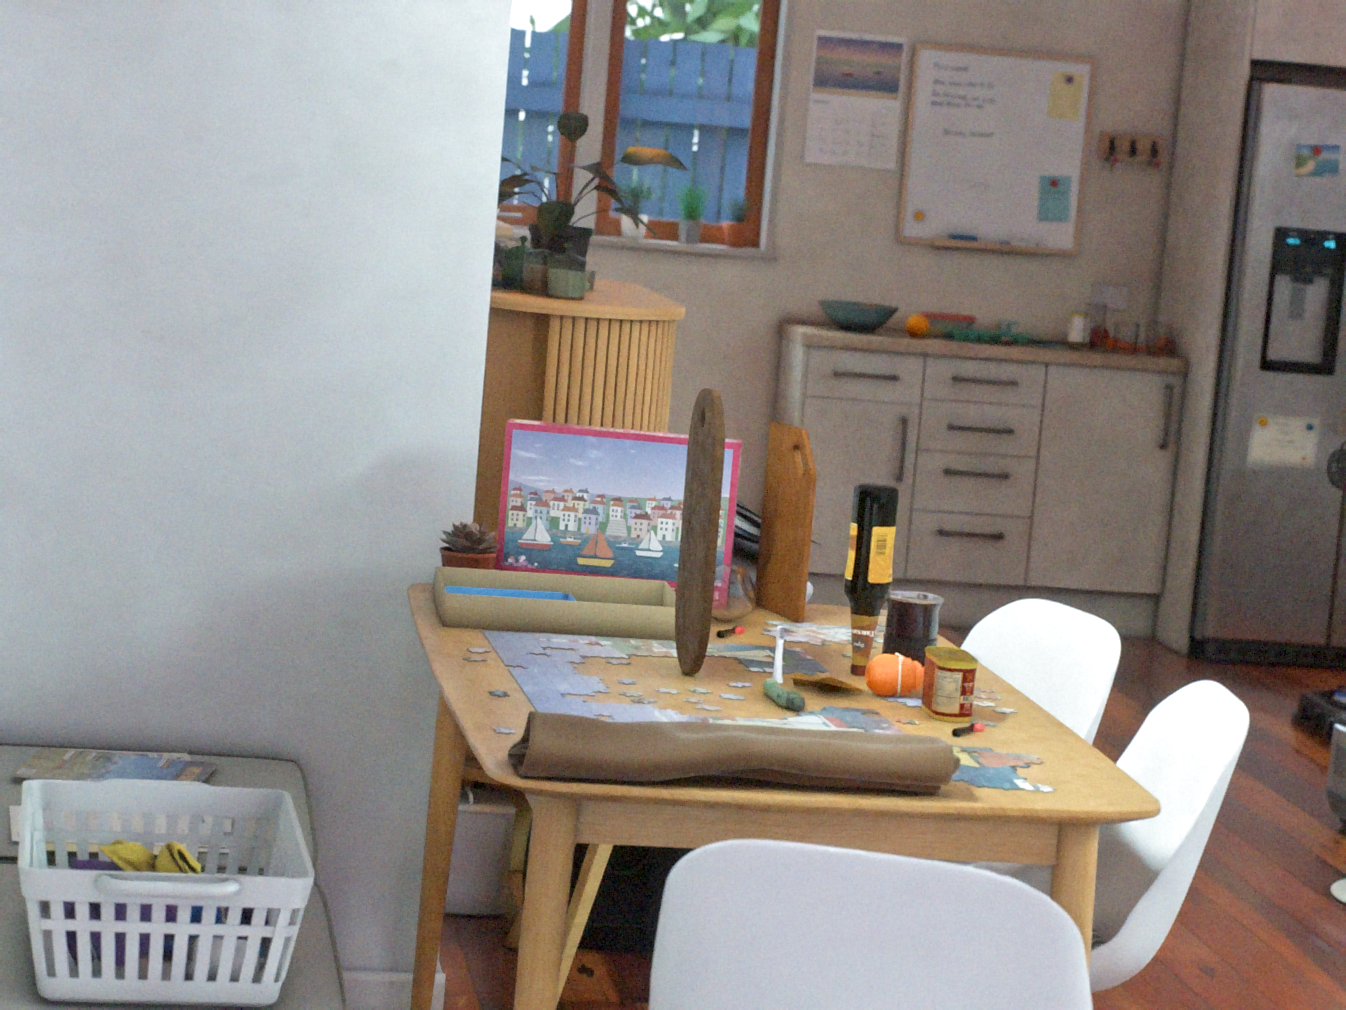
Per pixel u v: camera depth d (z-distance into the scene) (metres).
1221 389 9.668
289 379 5.026
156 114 4.939
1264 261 9.511
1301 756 8.258
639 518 4.991
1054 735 4.195
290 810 3.966
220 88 4.949
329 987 3.808
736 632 4.812
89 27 4.906
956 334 9.839
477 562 4.940
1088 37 10.087
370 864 5.151
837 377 9.740
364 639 5.100
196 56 4.937
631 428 5.910
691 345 10.022
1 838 4.383
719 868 3.123
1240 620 9.651
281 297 5.007
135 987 3.634
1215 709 4.206
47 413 4.974
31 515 4.992
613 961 5.694
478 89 5.011
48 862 4.318
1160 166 10.180
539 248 6.252
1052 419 9.863
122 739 5.061
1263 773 7.982
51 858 4.316
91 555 5.015
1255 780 7.882
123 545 5.020
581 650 4.531
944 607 9.943
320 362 5.030
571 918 5.321
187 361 4.997
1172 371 9.882
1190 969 5.983
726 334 10.035
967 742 4.094
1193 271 9.902
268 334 5.011
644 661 4.496
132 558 5.025
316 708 5.103
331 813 5.129
